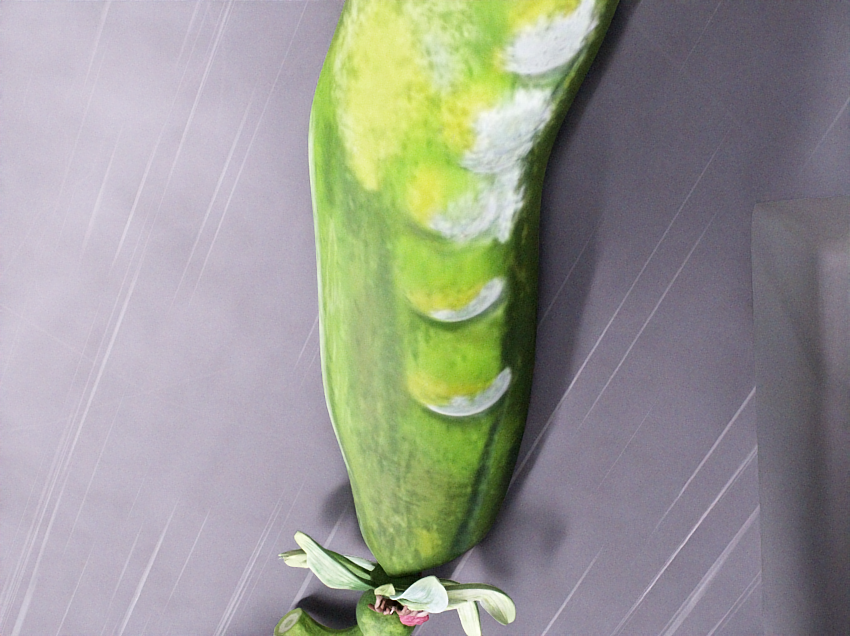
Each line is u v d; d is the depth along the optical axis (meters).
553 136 0.128
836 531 0.097
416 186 0.127
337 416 0.149
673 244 0.141
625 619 0.169
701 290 0.143
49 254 0.152
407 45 0.121
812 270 0.095
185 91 0.139
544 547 0.164
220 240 0.148
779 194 0.136
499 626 0.172
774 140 0.133
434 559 0.157
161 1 0.135
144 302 0.154
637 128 0.134
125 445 0.166
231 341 0.155
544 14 0.117
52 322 0.157
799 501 0.107
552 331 0.148
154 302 0.154
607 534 0.162
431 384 0.138
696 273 0.142
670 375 0.149
